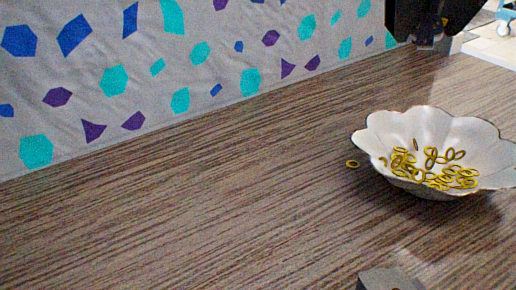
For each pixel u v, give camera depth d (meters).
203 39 0.749
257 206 0.635
